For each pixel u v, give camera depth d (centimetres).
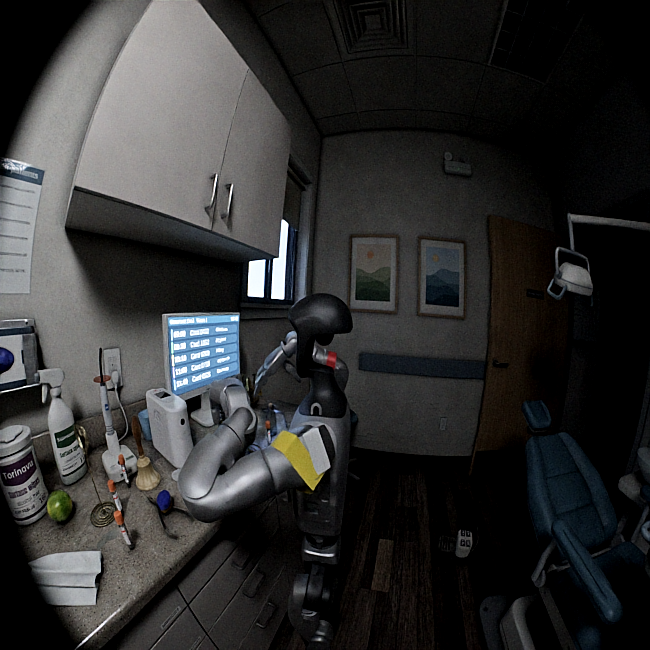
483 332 185.1
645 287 106.3
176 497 35.1
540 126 111.0
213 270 95.9
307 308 42.0
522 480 147.6
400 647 51.1
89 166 16.0
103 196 21.8
